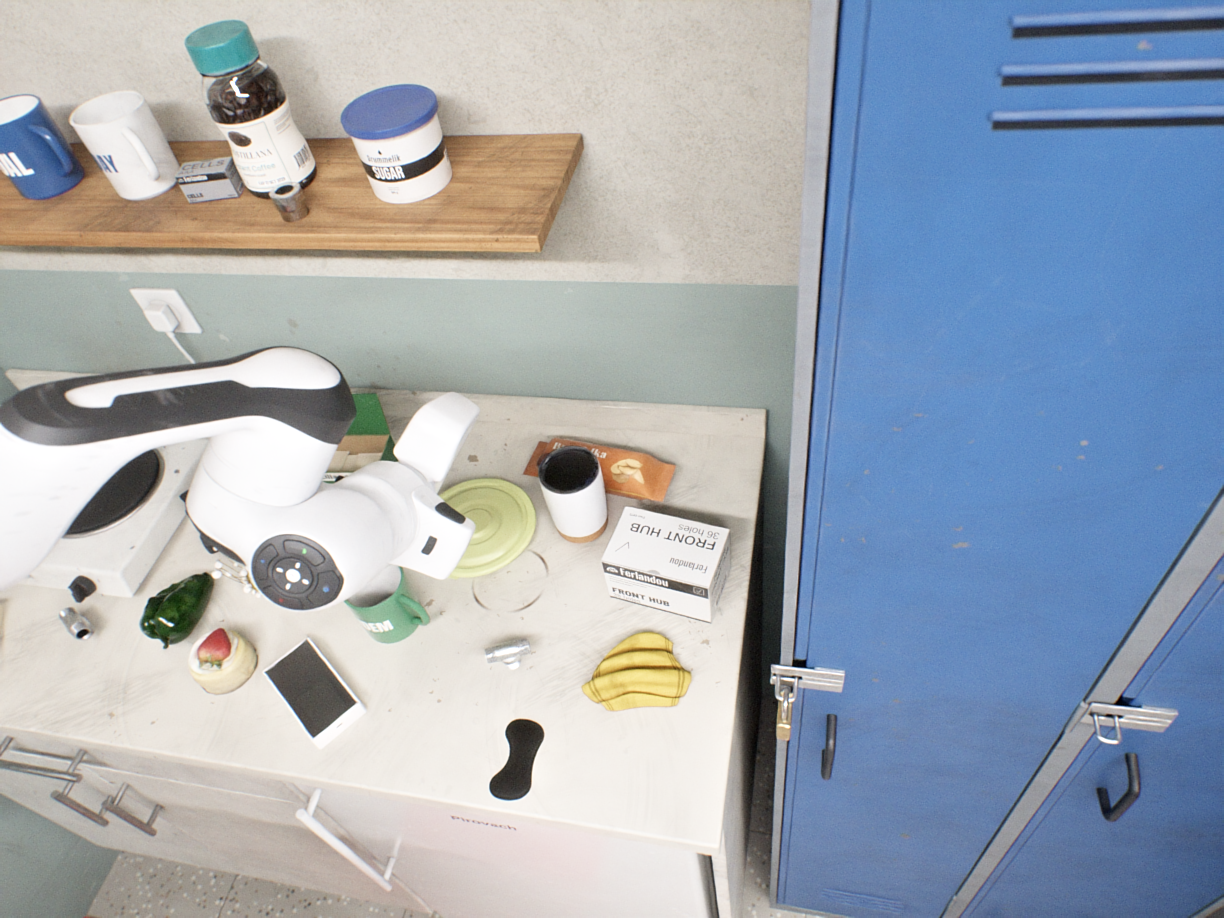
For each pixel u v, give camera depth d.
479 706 1.031
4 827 1.605
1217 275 0.452
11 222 0.985
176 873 1.844
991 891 1.280
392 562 0.800
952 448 0.588
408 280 1.179
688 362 1.192
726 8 0.826
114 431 0.552
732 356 1.167
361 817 1.169
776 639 1.728
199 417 0.598
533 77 0.919
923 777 1.014
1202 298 0.464
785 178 0.950
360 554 0.678
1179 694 0.767
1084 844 1.072
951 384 0.544
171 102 1.035
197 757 1.035
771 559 1.516
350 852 1.183
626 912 1.290
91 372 1.495
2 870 1.607
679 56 0.870
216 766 1.040
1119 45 0.378
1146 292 0.467
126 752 1.075
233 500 0.680
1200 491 0.572
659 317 1.140
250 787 1.165
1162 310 0.474
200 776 1.174
